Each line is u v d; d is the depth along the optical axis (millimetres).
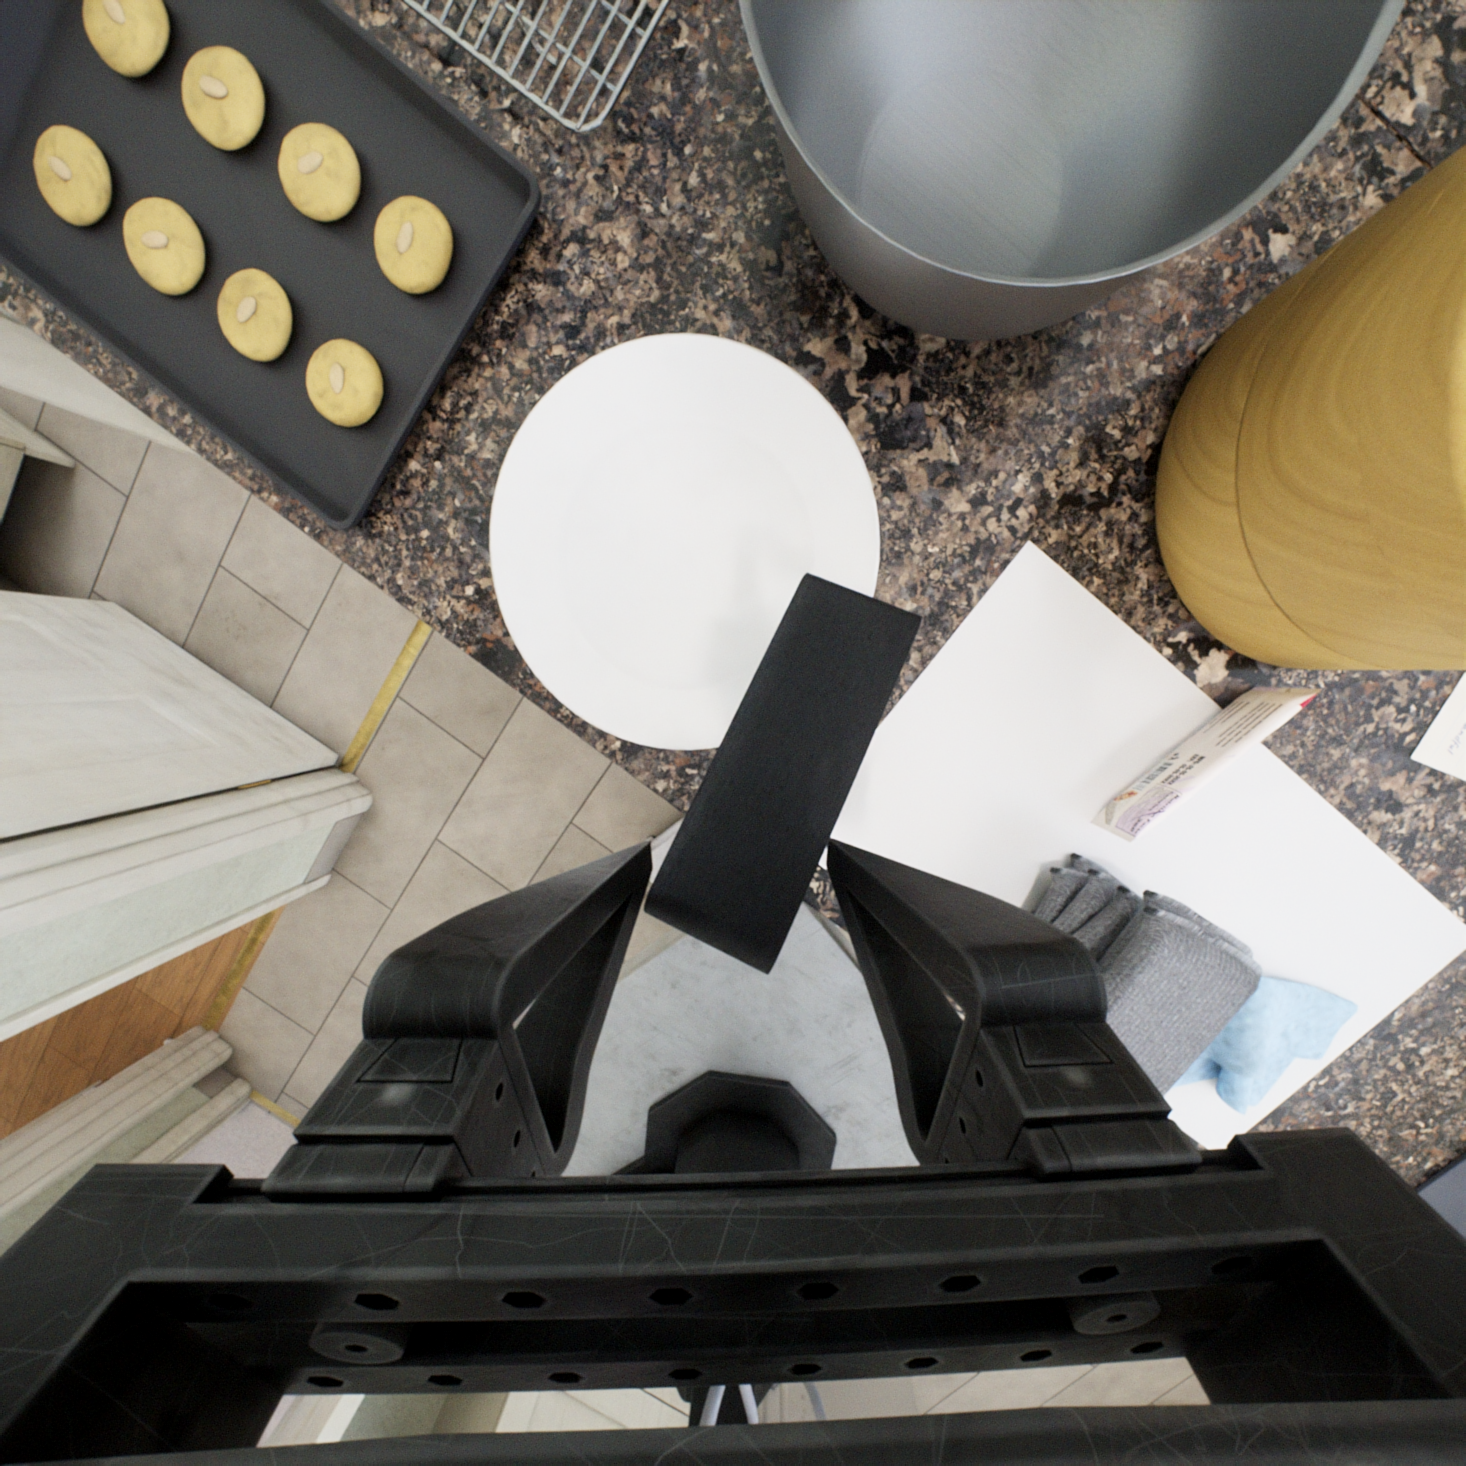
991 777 356
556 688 334
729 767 129
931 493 322
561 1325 57
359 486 337
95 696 1018
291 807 1150
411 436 330
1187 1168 53
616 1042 490
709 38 278
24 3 282
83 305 318
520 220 285
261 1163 1671
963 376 307
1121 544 322
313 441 333
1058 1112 56
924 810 363
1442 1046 381
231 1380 52
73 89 297
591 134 291
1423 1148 401
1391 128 271
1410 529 191
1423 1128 397
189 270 308
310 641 1289
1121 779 352
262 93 289
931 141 282
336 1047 1550
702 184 293
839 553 314
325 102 292
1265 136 206
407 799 1364
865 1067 481
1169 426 295
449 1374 55
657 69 283
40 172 298
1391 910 361
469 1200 52
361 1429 1202
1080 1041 65
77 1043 1610
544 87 287
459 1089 59
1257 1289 59
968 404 310
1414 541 192
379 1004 64
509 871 1391
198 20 287
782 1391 1232
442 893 1417
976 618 335
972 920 81
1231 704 331
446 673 1287
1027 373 305
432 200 300
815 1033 476
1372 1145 403
